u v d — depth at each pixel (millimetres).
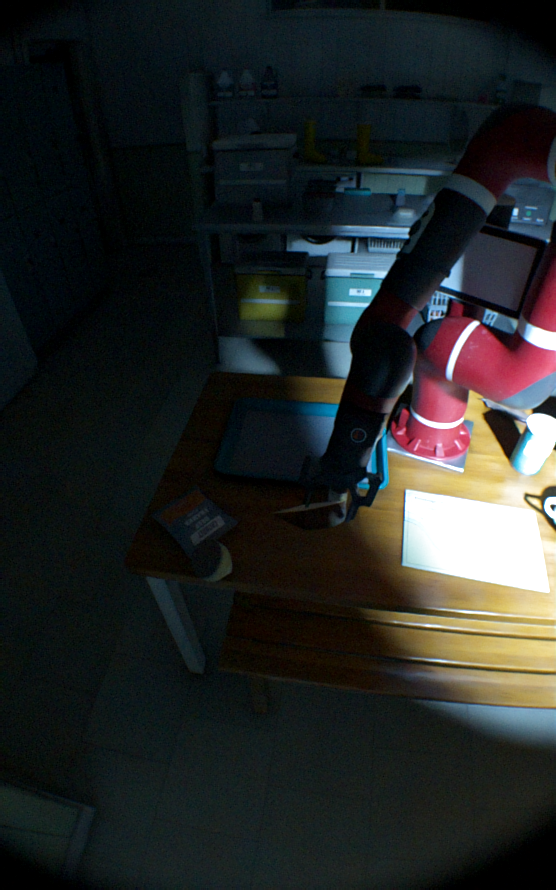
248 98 3495
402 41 3130
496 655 987
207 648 1474
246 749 1232
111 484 2071
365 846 1021
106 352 3017
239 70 3504
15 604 1609
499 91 3100
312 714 1300
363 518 966
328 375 2689
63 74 2627
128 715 1311
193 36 3351
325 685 968
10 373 2552
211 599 1612
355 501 740
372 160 3405
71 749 1231
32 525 1900
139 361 2906
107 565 1736
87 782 1161
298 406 1250
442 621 1063
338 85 3467
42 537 1849
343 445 683
